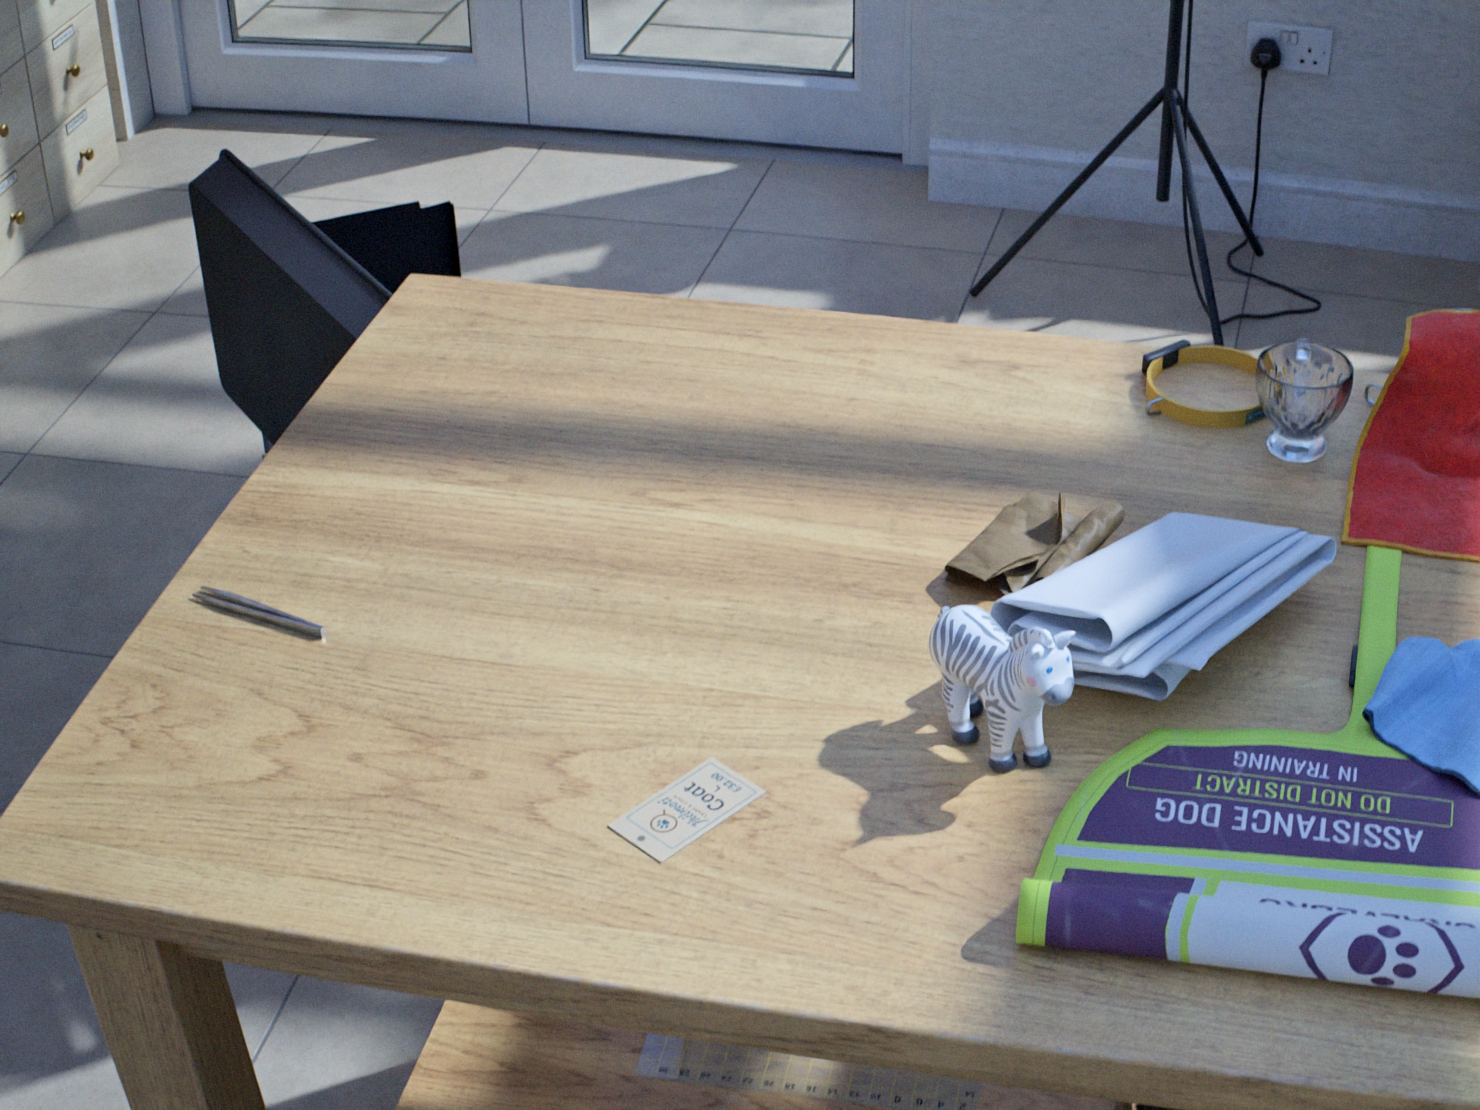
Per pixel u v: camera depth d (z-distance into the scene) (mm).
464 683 1517
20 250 3764
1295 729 1540
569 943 1336
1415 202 3974
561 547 1645
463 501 1683
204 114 4247
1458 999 1354
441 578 1607
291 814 1403
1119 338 3726
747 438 1773
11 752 2755
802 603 1611
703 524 1679
